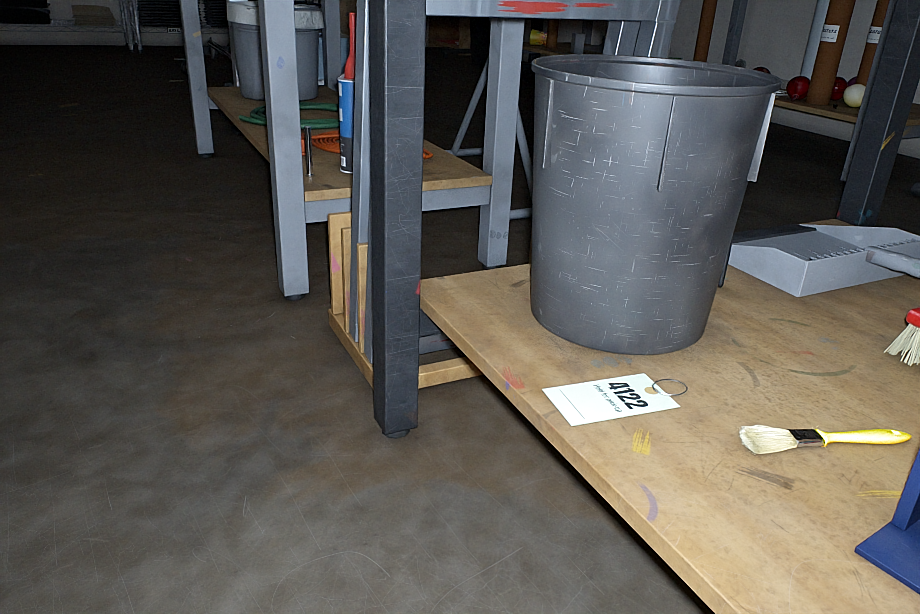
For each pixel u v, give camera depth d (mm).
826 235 1101
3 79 3226
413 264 812
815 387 686
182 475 826
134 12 4220
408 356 861
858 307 866
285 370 1049
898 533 498
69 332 1121
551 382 670
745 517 513
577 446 581
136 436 888
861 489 548
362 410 965
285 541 740
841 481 556
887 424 633
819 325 814
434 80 3883
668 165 628
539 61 740
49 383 987
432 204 1314
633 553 749
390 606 671
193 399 968
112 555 711
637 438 595
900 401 670
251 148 2275
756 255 932
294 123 1137
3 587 669
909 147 2671
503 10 821
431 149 1515
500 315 796
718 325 800
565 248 705
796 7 3007
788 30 3058
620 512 532
